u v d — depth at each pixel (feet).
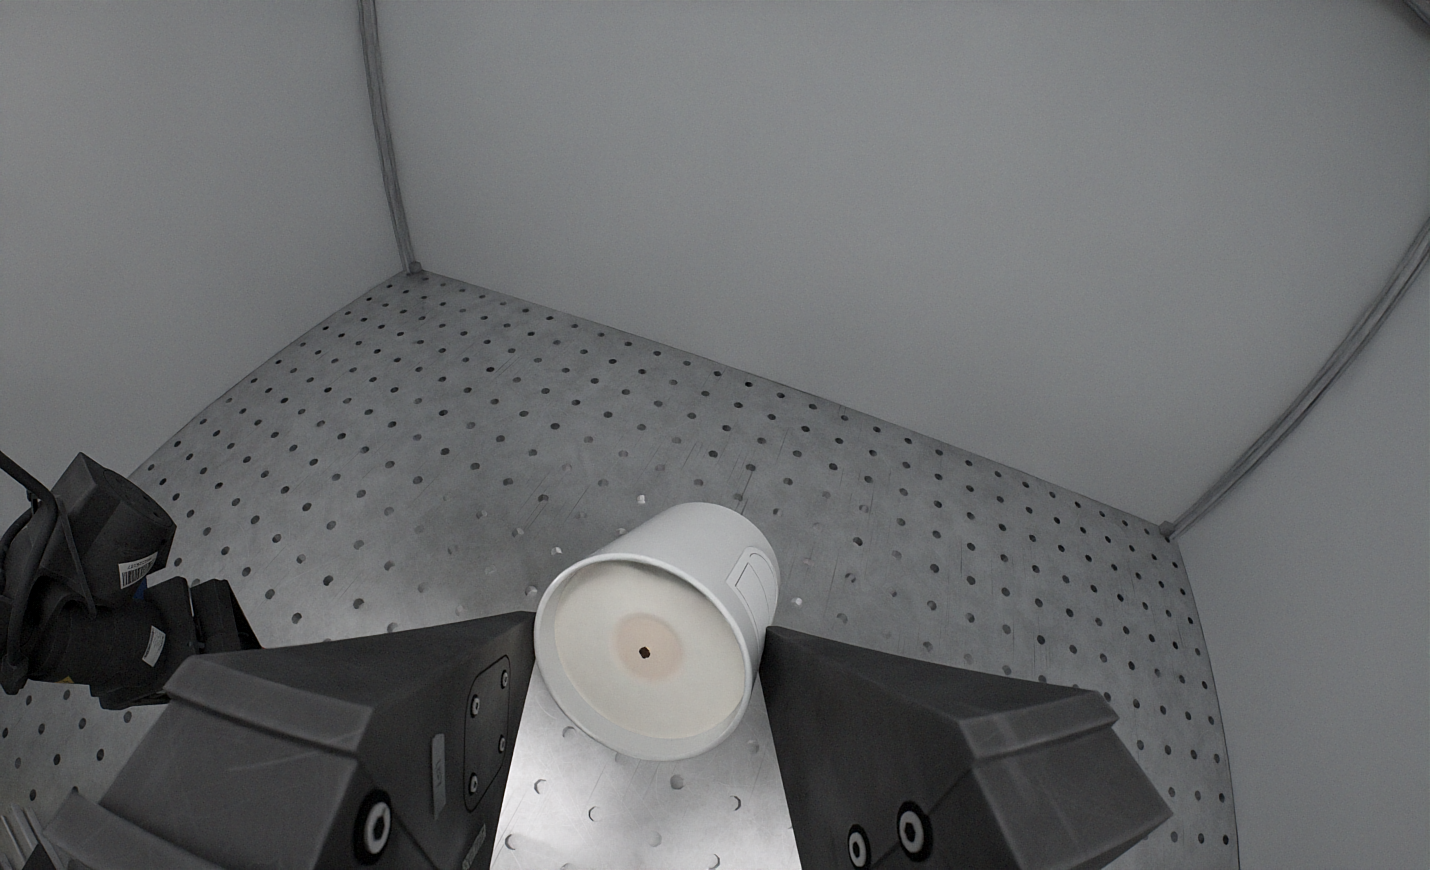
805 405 2.307
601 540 1.641
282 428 1.715
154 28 0.844
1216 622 1.529
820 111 1.537
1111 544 1.923
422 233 2.555
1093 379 1.764
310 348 2.100
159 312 1.342
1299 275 1.109
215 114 1.260
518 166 2.074
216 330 1.649
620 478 1.845
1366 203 0.823
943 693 0.190
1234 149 1.017
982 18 1.147
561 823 1.000
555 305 2.571
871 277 1.884
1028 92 1.238
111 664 0.488
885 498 1.958
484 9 1.589
